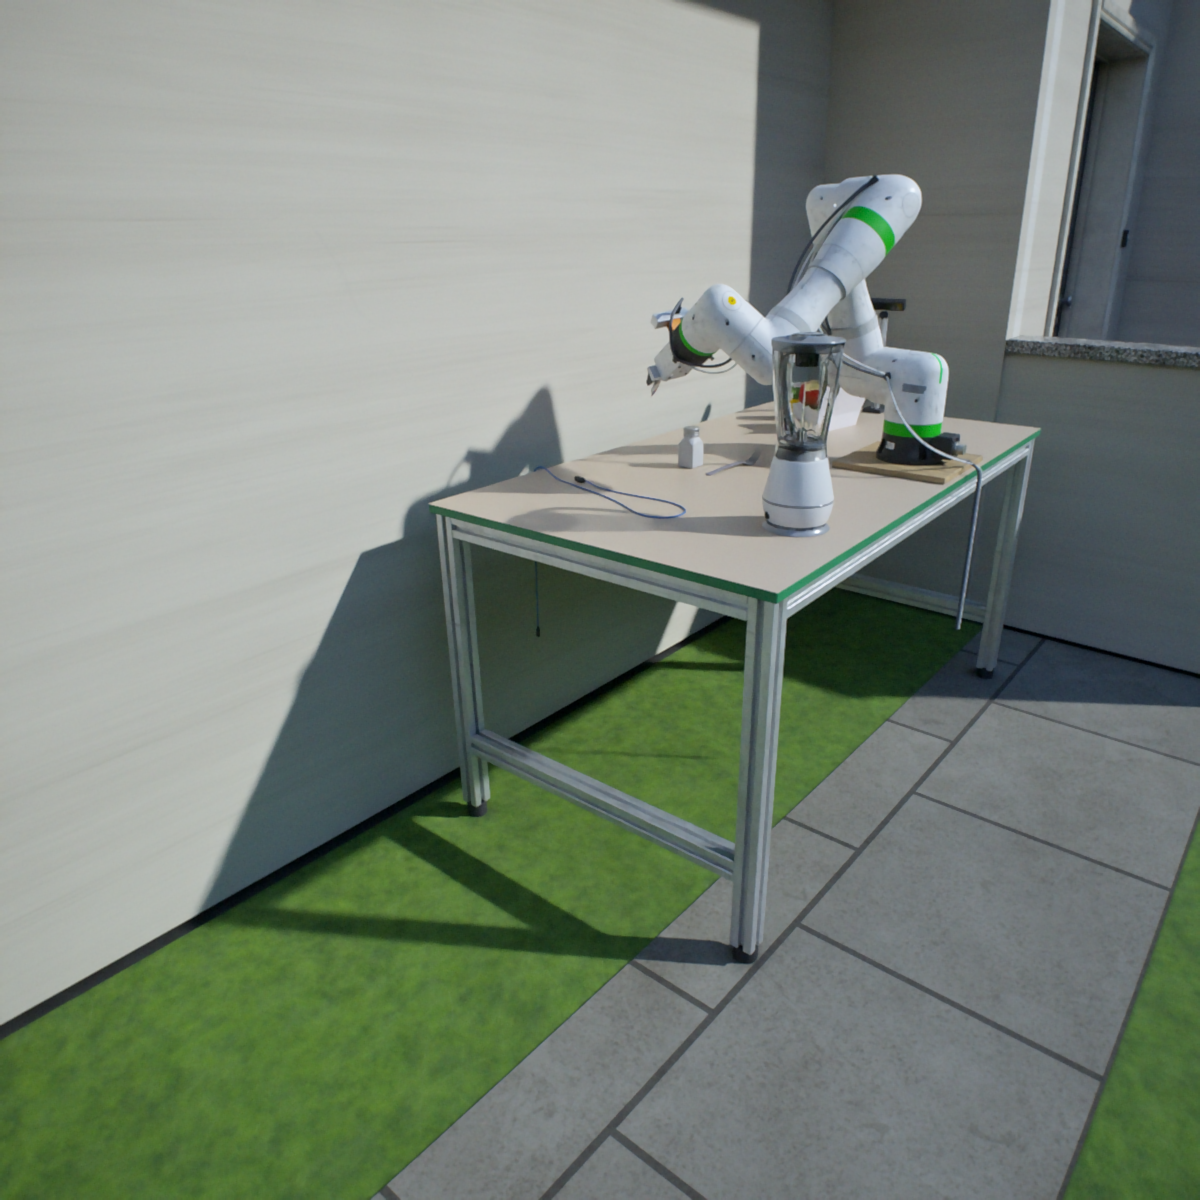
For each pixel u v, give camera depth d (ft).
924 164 9.227
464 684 6.595
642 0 7.153
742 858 5.298
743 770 5.073
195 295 5.026
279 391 5.572
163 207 4.775
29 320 4.416
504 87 6.321
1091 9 8.972
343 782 6.737
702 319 5.791
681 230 8.261
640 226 7.809
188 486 5.269
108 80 4.414
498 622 7.636
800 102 9.270
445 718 7.420
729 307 5.709
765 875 5.383
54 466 4.673
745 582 4.653
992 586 8.736
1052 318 10.178
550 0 6.440
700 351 6.051
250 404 5.445
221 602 5.614
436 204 6.128
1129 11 10.048
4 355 4.368
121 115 4.501
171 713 5.528
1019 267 9.034
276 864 6.432
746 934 5.476
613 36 7.007
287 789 6.352
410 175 5.912
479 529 5.926
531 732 8.350
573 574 8.260
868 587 9.667
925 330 9.760
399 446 6.391
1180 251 12.388
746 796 5.124
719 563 4.927
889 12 8.981
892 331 10.010
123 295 4.731
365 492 6.261
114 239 4.627
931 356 6.501
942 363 6.499
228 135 4.942
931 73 8.904
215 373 5.228
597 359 7.798
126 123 4.529
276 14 4.972
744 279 9.255
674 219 8.144
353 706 6.638
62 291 4.499
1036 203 8.990
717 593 4.799
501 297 6.785
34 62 4.151
